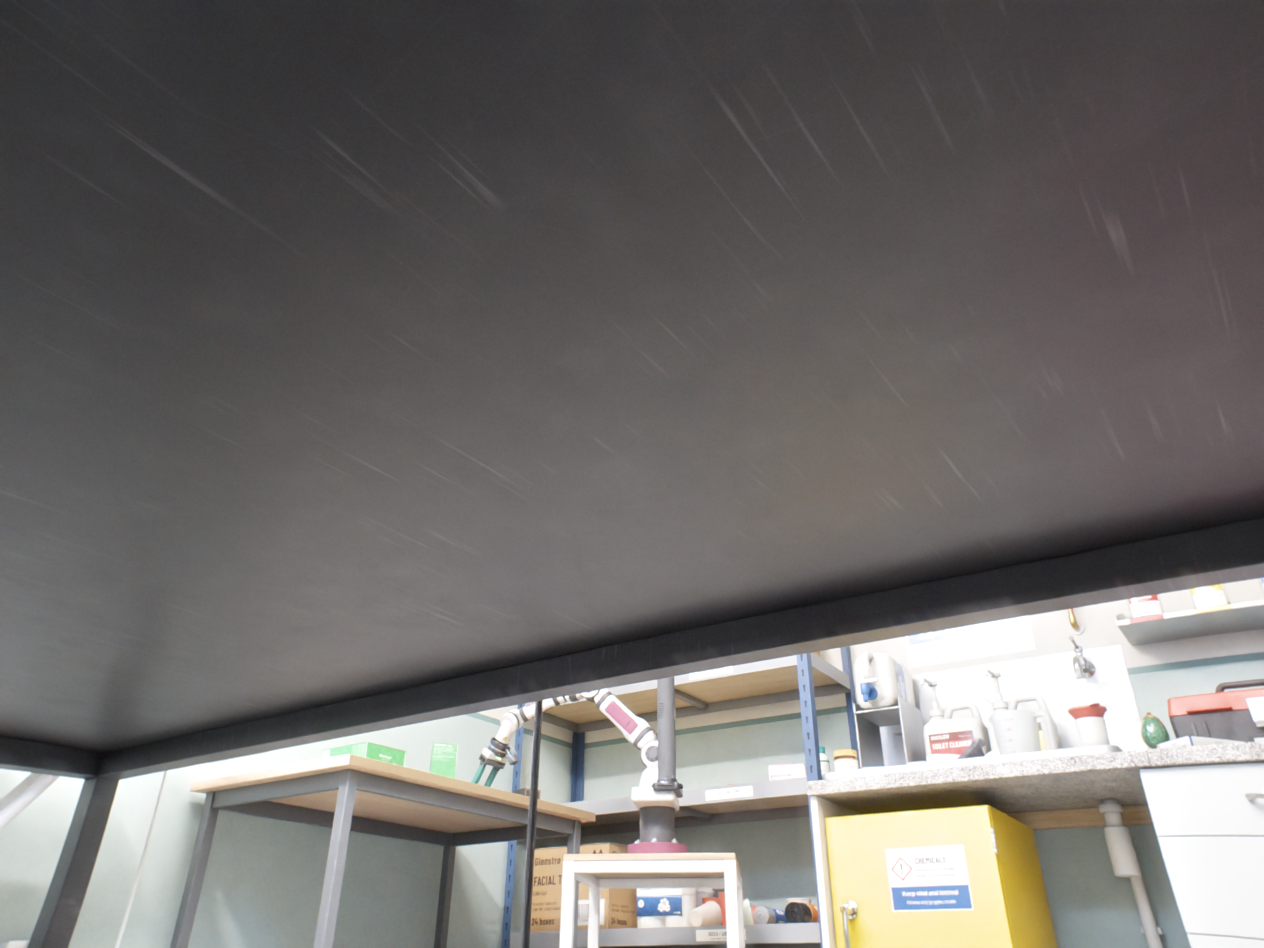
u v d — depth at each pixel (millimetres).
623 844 3751
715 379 663
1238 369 649
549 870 3466
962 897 2528
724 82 448
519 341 626
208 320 611
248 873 2697
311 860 2870
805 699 3126
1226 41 432
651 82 448
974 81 447
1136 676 3009
